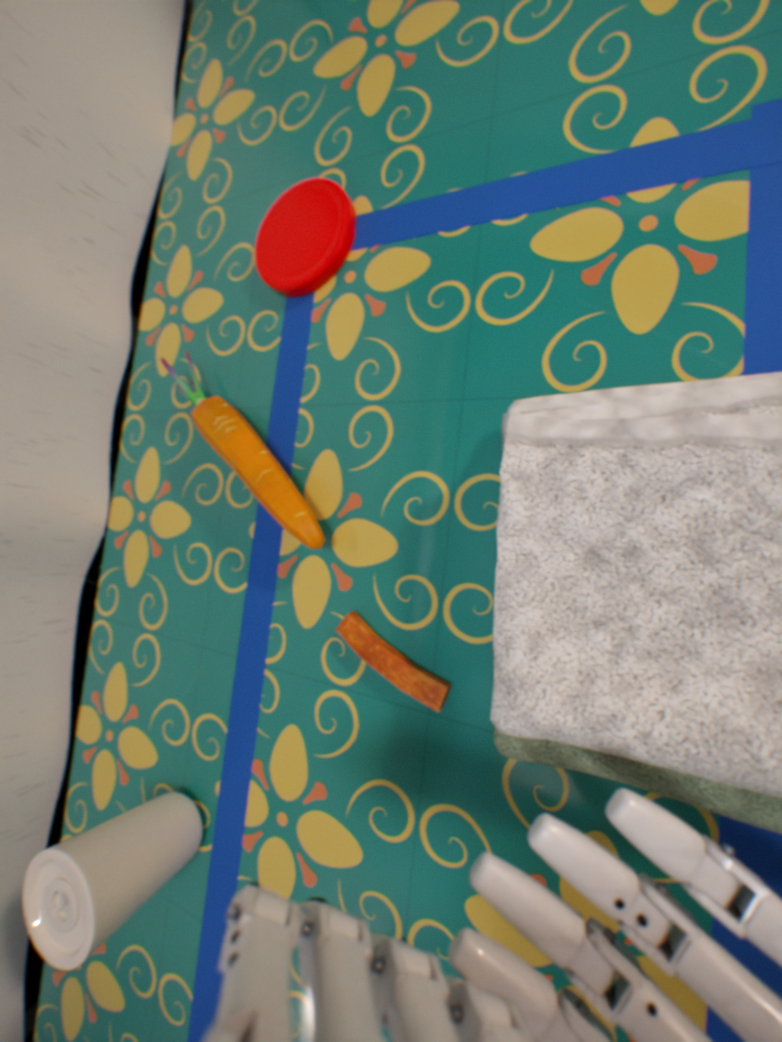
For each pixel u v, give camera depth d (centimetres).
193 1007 27.7
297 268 29.3
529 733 17.3
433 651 23.5
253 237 32.9
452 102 26.7
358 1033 8.2
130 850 24.0
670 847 11.9
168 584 32.7
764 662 15.1
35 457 32.4
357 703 25.1
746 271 19.3
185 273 35.8
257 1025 7.5
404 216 27.3
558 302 22.7
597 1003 11.8
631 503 17.4
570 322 22.3
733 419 16.4
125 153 36.0
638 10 22.5
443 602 23.6
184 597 31.9
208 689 30.0
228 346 32.7
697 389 18.5
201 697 30.2
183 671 31.1
